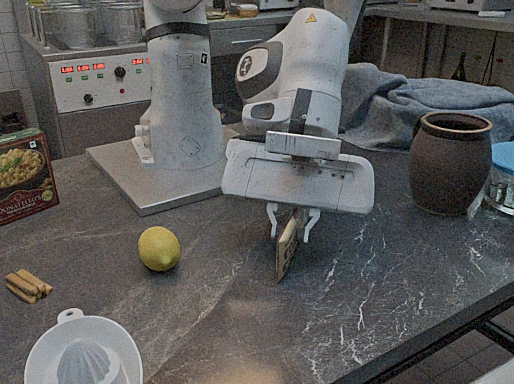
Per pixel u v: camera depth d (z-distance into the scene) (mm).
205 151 895
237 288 597
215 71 3184
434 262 640
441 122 766
